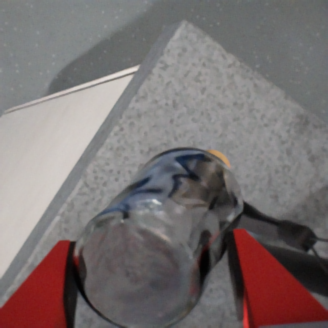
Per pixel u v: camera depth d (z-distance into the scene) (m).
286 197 0.410
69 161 0.549
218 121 0.402
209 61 0.402
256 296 0.232
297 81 1.422
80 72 1.327
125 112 0.391
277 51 1.415
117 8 1.346
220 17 1.390
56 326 0.230
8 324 0.228
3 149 0.917
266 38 1.410
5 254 0.546
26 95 1.304
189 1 1.377
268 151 0.408
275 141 0.410
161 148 0.395
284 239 0.322
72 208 0.383
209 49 0.402
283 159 0.410
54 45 1.318
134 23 1.352
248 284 0.239
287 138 0.411
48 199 0.533
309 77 1.428
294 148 0.412
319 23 1.437
